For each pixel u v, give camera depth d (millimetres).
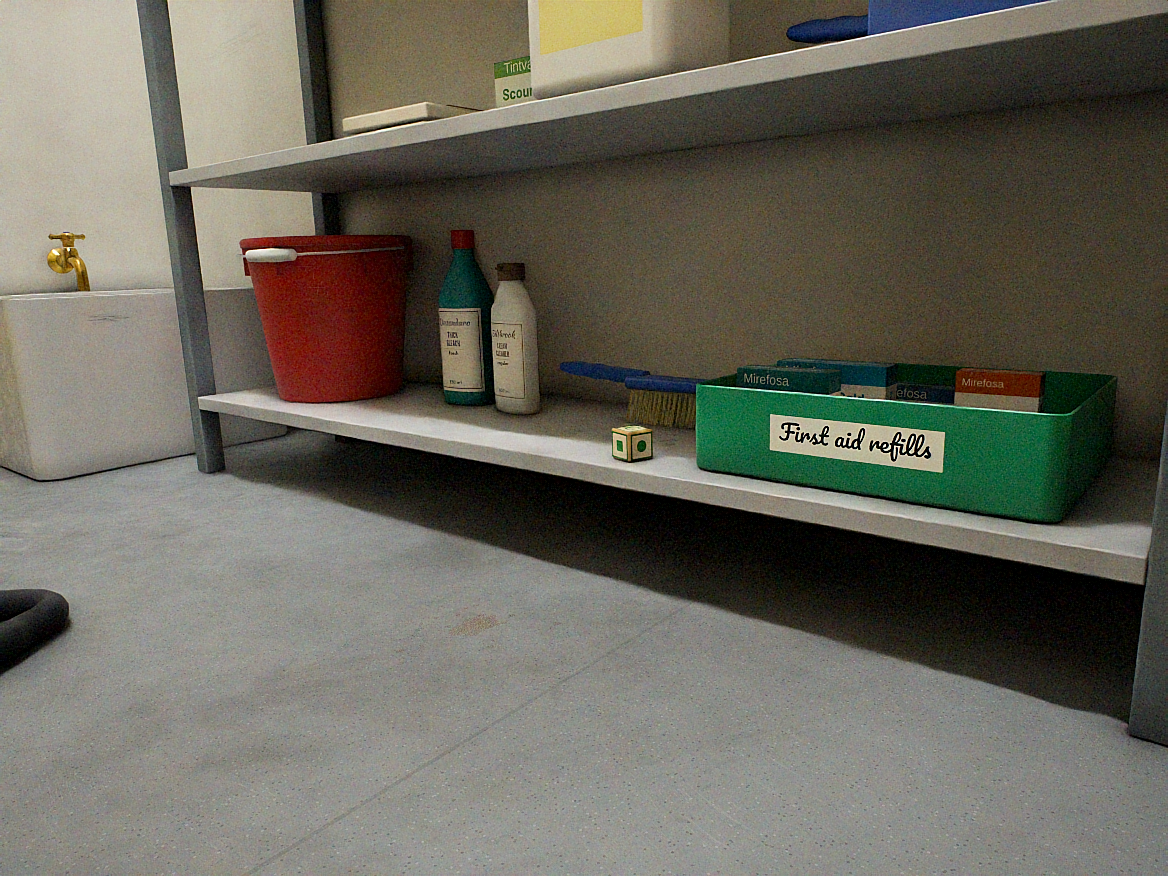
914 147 945
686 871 493
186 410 1633
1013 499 668
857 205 997
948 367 918
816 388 801
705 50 816
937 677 708
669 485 841
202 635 832
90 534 1166
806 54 674
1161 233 814
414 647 792
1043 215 876
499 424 1135
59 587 972
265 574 993
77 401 1481
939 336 965
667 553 1023
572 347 1324
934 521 678
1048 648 753
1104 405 761
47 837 540
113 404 1528
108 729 666
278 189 1511
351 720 668
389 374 1405
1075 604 843
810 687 698
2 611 868
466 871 499
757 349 1117
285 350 1343
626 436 893
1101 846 503
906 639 778
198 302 1448
